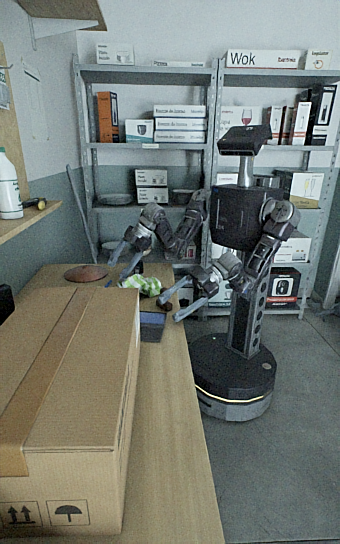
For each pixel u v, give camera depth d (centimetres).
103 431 37.8
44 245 145.2
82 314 64.1
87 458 36.7
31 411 40.5
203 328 254.2
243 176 132.2
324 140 218.3
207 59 225.4
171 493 47.9
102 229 269.7
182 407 63.8
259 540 117.5
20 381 45.8
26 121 125.7
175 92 232.7
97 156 247.7
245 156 124.0
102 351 52.7
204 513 45.4
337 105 242.5
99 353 52.2
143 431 58.3
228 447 153.0
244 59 194.9
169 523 44.1
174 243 127.4
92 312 65.1
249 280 118.4
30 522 41.3
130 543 42.0
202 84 224.0
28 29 130.3
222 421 167.6
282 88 235.6
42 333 57.6
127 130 211.8
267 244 123.1
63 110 180.0
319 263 295.0
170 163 252.9
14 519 41.0
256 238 132.2
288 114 224.9
